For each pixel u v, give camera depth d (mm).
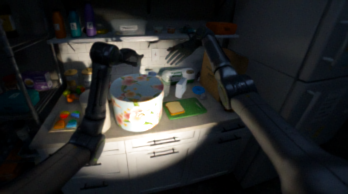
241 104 357
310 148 200
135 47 1175
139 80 875
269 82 896
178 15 1144
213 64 555
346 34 534
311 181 158
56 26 839
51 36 989
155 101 717
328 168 161
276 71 844
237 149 1074
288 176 183
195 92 1097
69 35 970
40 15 949
